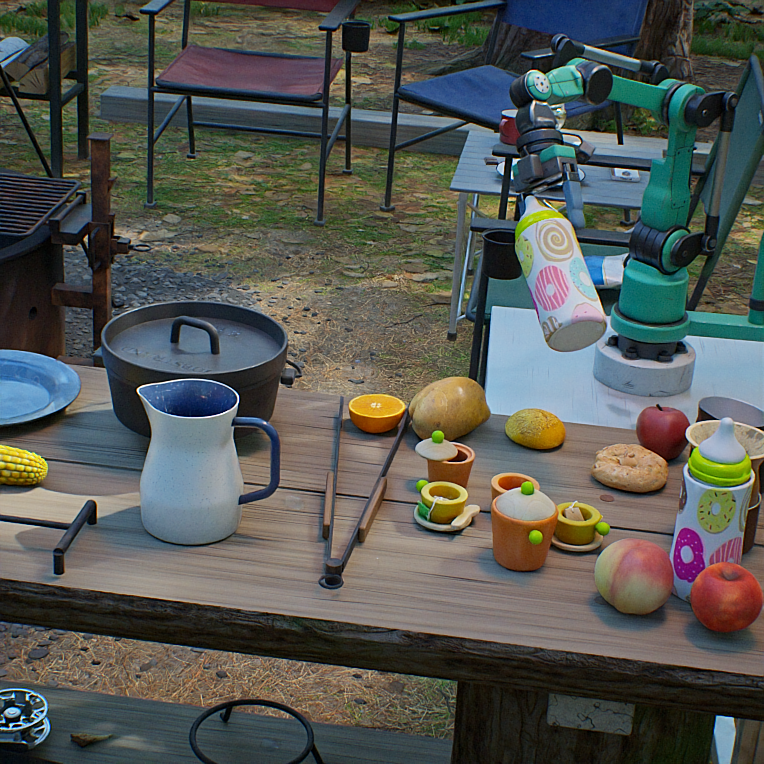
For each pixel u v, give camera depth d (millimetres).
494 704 1925
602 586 1759
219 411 1877
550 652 1704
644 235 2331
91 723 2284
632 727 1888
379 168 5760
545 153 2024
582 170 4433
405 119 5996
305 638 1740
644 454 2056
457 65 6946
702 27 8000
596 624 1750
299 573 1808
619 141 5185
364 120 5964
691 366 2389
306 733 2292
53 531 1858
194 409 1885
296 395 2218
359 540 1868
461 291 4451
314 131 6005
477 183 4279
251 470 2017
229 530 1861
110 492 1947
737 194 3291
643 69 2256
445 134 5940
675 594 1807
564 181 2010
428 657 1730
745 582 1709
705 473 1740
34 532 1853
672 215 2310
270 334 2096
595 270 3633
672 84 2257
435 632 1719
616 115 5133
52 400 2120
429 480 2000
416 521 1927
